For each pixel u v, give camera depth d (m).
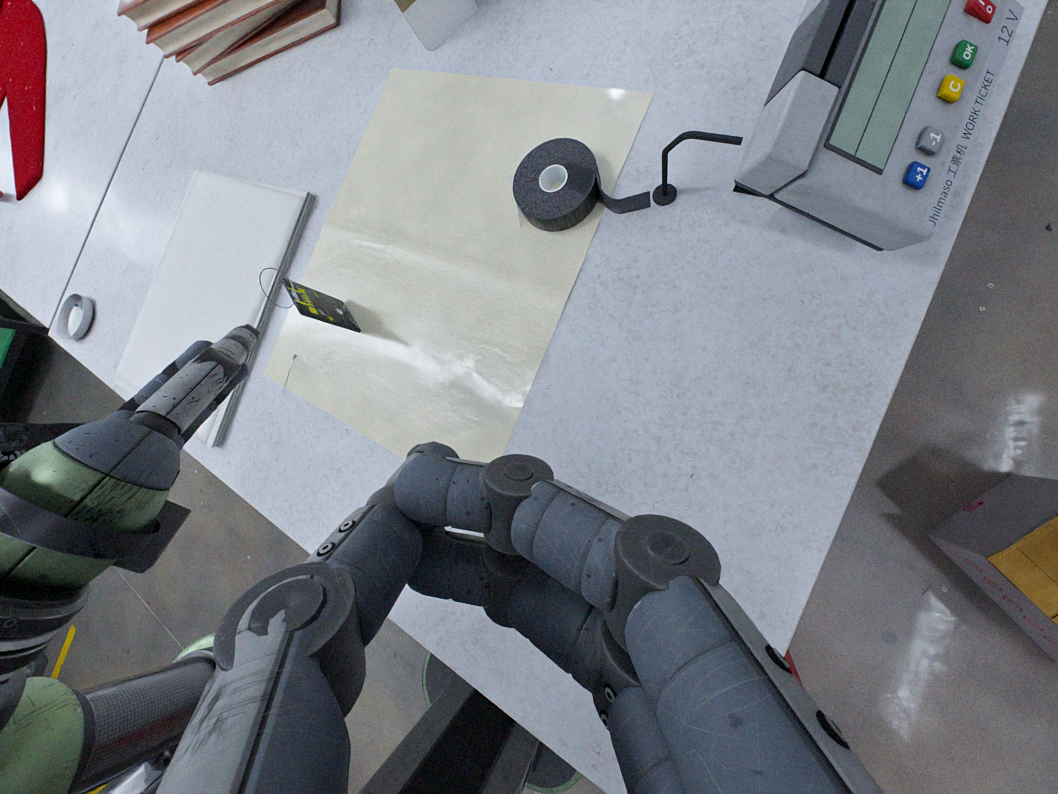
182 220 0.577
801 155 0.222
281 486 0.452
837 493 0.275
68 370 2.365
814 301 0.297
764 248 0.314
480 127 0.428
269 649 0.054
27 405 2.479
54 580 0.152
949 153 0.234
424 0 0.424
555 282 0.369
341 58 0.528
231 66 0.602
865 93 0.229
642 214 0.353
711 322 0.320
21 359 2.599
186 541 1.785
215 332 0.512
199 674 0.265
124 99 0.729
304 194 0.492
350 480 0.419
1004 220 0.958
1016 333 0.920
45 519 0.141
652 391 0.327
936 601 0.900
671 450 0.316
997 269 0.950
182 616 1.725
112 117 0.735
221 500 1.745
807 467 0.283
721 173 0.334
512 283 0.384
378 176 0.470
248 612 0.060
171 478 0.185
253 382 0.493
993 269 0.952
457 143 0.436
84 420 2.223
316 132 0.523
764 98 0.331
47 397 2.406
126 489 0.163
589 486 0.334
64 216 0.742
